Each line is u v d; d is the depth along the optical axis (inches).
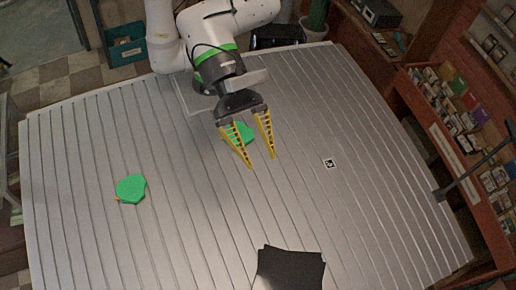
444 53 64.82
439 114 59.69
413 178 49.65
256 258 44.53
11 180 65.68
